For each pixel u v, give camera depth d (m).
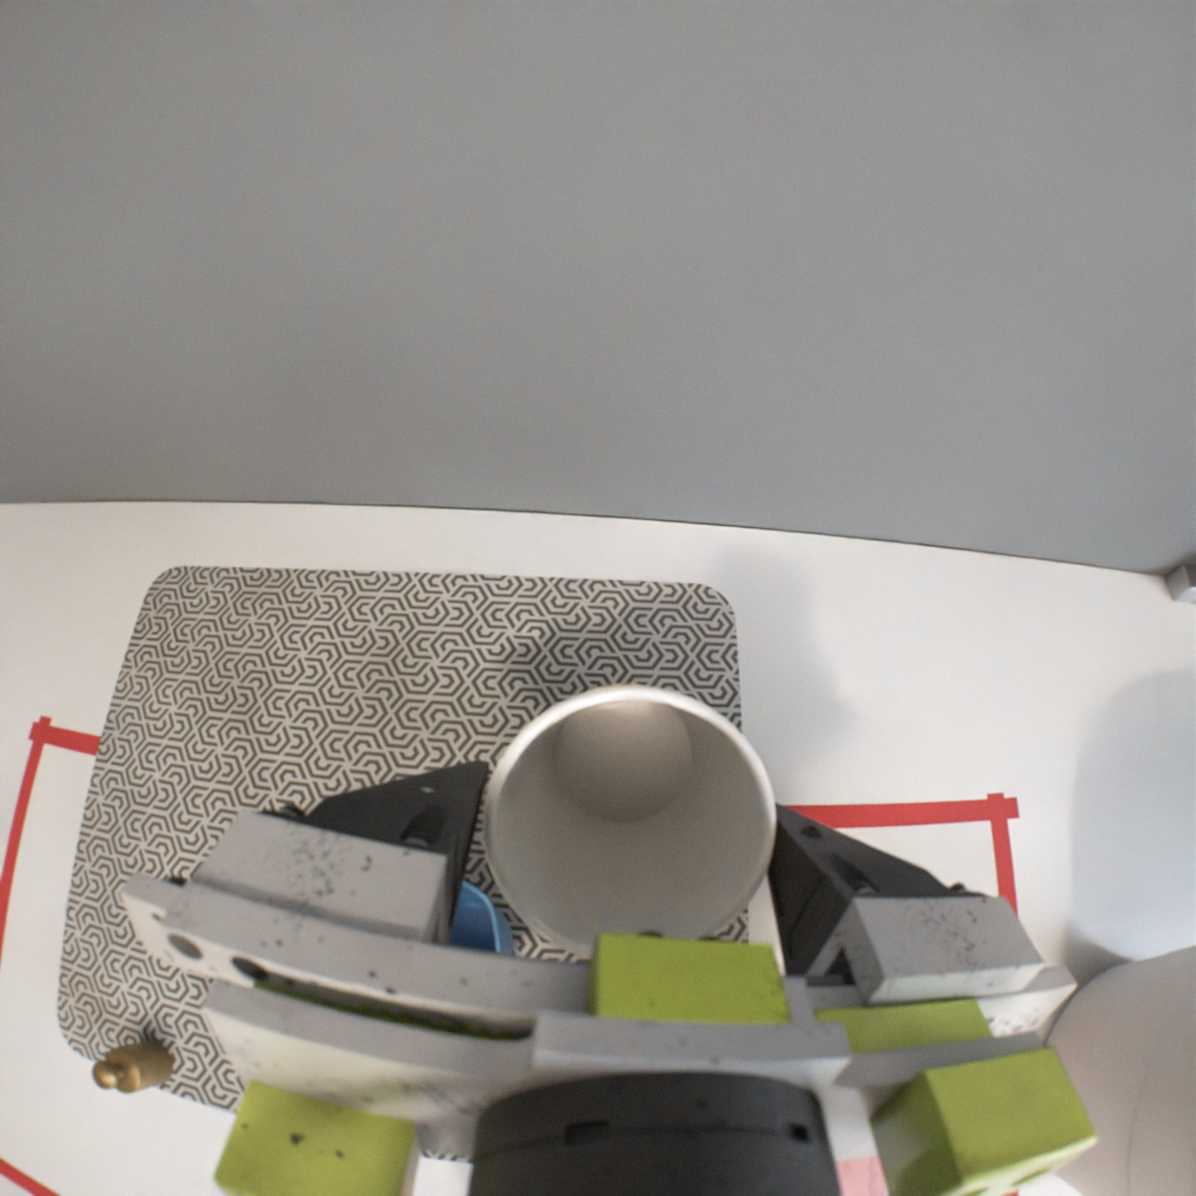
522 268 0.258
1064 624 0.418
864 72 0.163
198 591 0.394
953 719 0.379
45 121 0.149
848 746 0.369
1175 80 0.123
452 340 0.298
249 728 0.352
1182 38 0.107
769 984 0.077
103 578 0.397
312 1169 0.062
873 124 0.182
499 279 0.263
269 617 0.388
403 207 0.226
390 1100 0.071
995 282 0.236
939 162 0.190
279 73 0.163
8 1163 0.183
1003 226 0.209
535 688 0.376
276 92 0.170
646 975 0.076
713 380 0.317
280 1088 0.072
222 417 0.346
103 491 0.418
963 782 0.359
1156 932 0.305
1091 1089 0.209
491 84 0.178
